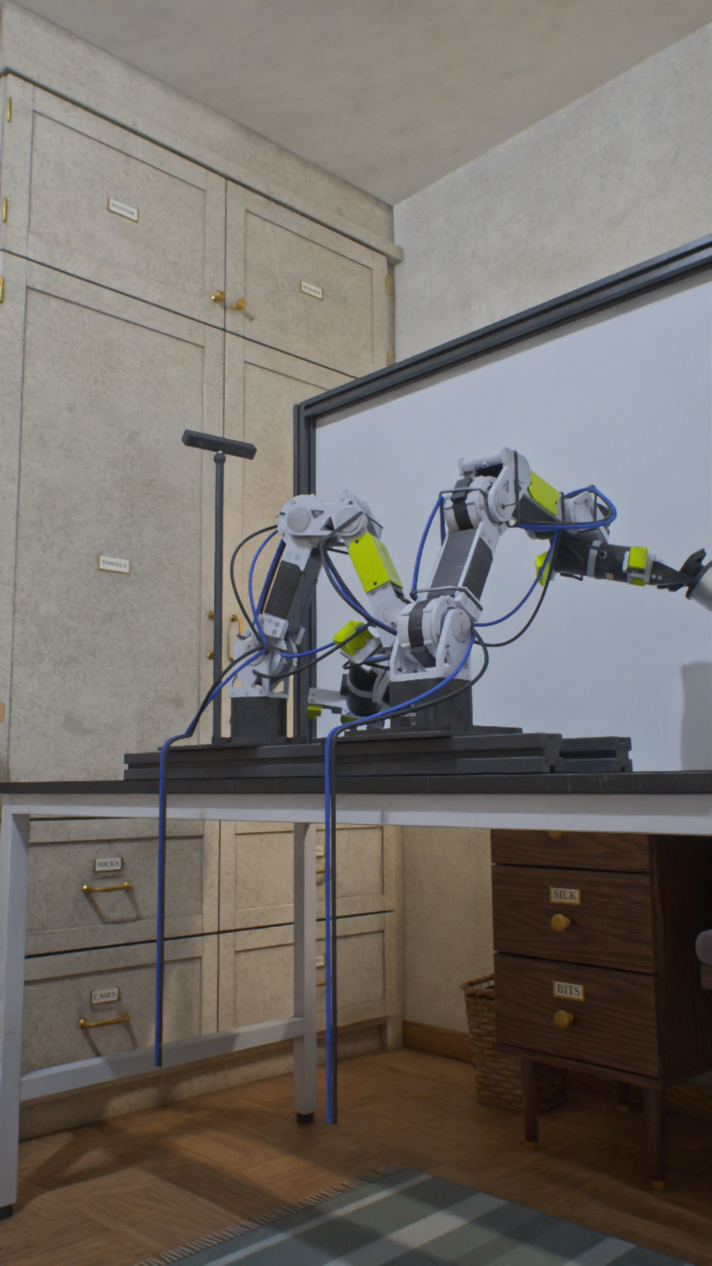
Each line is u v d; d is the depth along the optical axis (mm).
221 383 2603
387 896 2809
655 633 1743
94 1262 1556
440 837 2814
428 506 2149
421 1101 2334
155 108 2590
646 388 1800
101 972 2210
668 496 1749
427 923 2820
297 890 2262
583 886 1936
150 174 2528
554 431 1934
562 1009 1945
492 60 2549
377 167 2987
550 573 1440
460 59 2544
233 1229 1663
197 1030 2358
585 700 1831
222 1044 2056
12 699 2138
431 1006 2783
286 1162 1963
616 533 1816
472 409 2086
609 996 1875
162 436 2468
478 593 1278
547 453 1941
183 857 2382
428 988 2796
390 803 1147
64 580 2249
